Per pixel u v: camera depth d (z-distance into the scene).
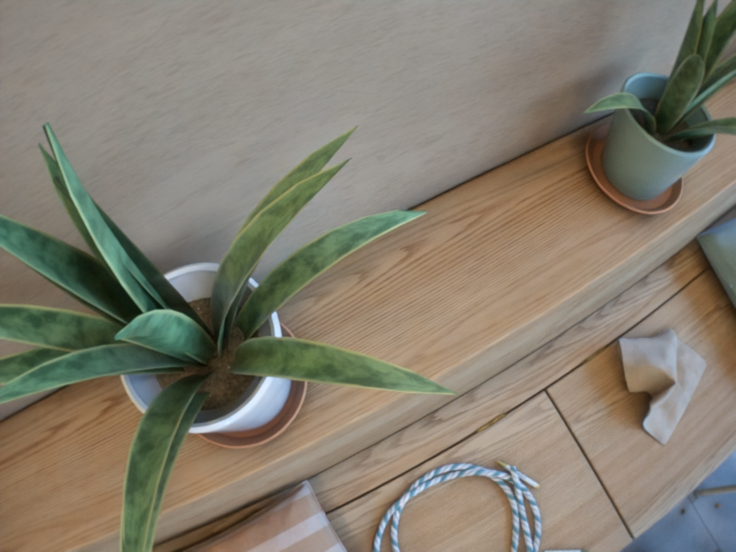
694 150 0.425
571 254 0.490
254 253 0.248
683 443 0.829
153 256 0.371
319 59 0.291
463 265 0.490
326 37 0.278
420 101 0.377
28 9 0.168
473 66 0.368
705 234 0.927
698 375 0.874
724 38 0.332
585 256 0.488
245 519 0.823
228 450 0.428
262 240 0.243
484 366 0.687
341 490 0.841
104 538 0.396
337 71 0.308
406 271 0.490
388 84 0.342
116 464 0.423
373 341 0.464
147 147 0.279
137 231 0.337
